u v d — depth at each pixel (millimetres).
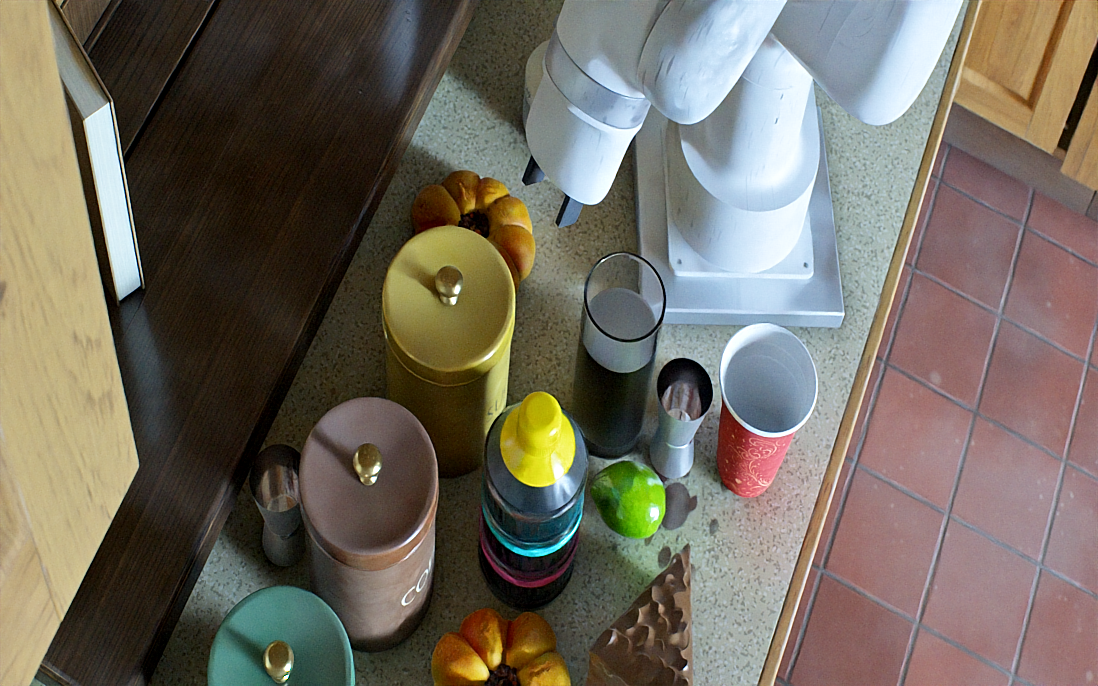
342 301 1439
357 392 1403
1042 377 2568
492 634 1282
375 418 1239
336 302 1438
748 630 1340
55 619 717
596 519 1371
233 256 1330
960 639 2366
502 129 1532
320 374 1407
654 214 1483
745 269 1455
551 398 1214
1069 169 2578
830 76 1246
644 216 1481
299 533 1317
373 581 1221
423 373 1270
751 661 1329
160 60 1407
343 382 1406
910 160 1557
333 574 1227
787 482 1400
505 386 1348
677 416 1380
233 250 1332
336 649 1159
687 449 1375
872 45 1208
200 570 1236
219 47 1418
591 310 1330
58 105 583
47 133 582
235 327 1302
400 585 1240
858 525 2432
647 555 1361
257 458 1281
